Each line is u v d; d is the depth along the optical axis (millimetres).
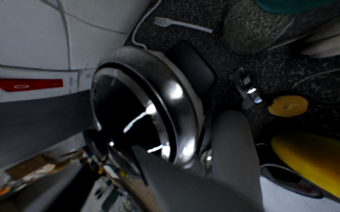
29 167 492
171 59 115
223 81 205
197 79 109
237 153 108
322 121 151
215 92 220
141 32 254
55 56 181
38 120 296
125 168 670
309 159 124
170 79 91
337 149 122
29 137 348
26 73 177
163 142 95
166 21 212
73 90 289
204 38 193
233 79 193
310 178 129
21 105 231
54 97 256
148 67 96
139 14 242
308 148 127
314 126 155
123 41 287
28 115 263
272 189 255
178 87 90
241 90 191
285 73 147
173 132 95
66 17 151
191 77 112
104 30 207
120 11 193
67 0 141
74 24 161
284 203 255
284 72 147
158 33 234
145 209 1183
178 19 201
